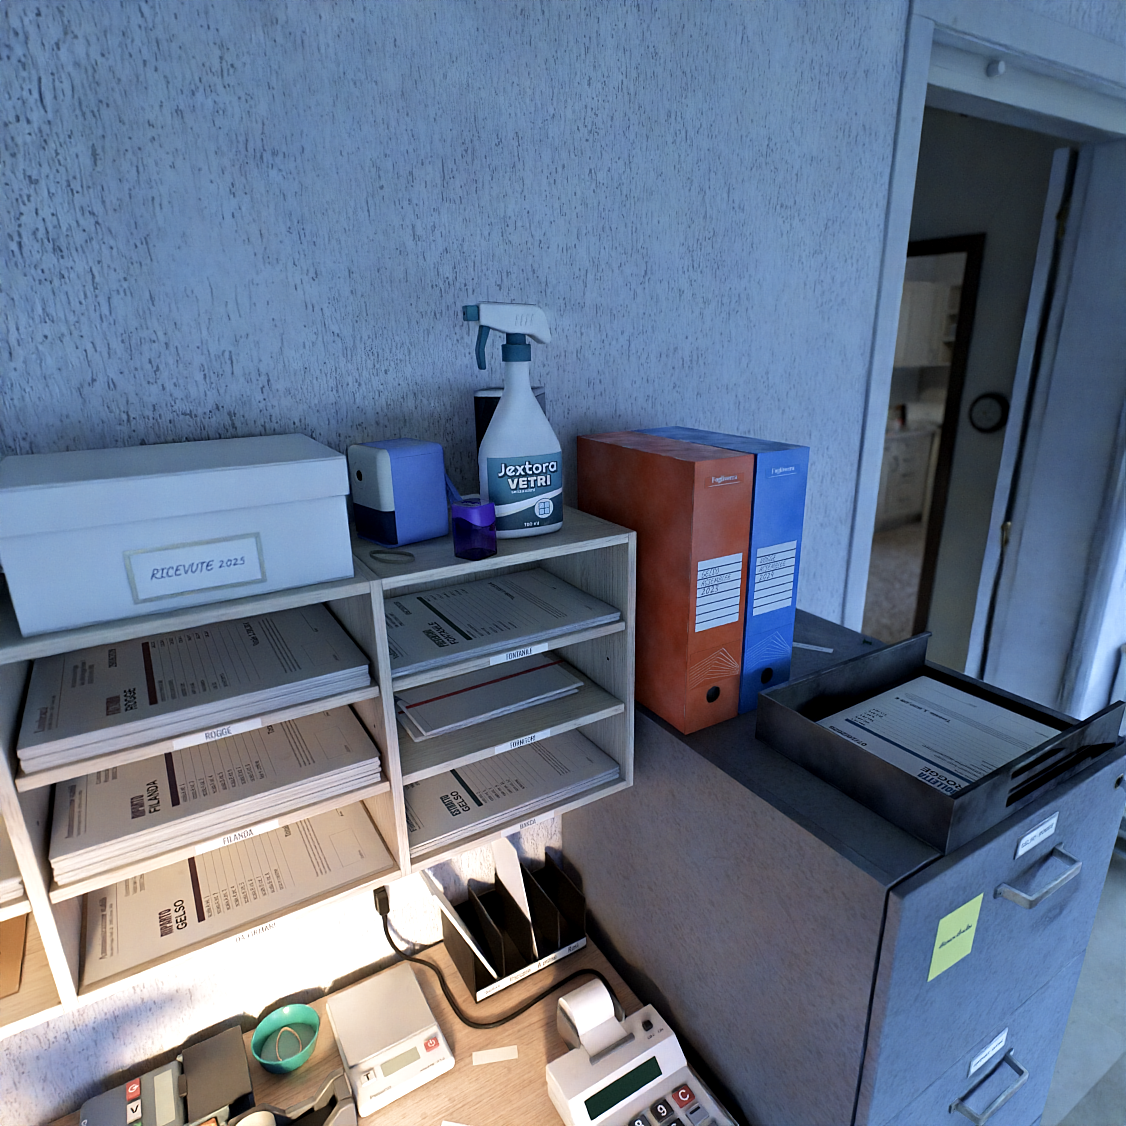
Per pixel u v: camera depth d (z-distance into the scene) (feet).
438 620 2.896
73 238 2.332
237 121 2.481
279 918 2.464
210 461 2.156
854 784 2.558
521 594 3.170
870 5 3.790
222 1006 3.324
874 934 2.246
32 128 2.213
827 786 2.651
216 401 2.669
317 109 2.596
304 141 2.601
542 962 3.659
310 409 2.849
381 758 2.625
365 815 2.964
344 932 3.569
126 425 2.541
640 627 3.149
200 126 2.430
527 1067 3.202
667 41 3.240
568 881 3.841
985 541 10.393
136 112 2.333
